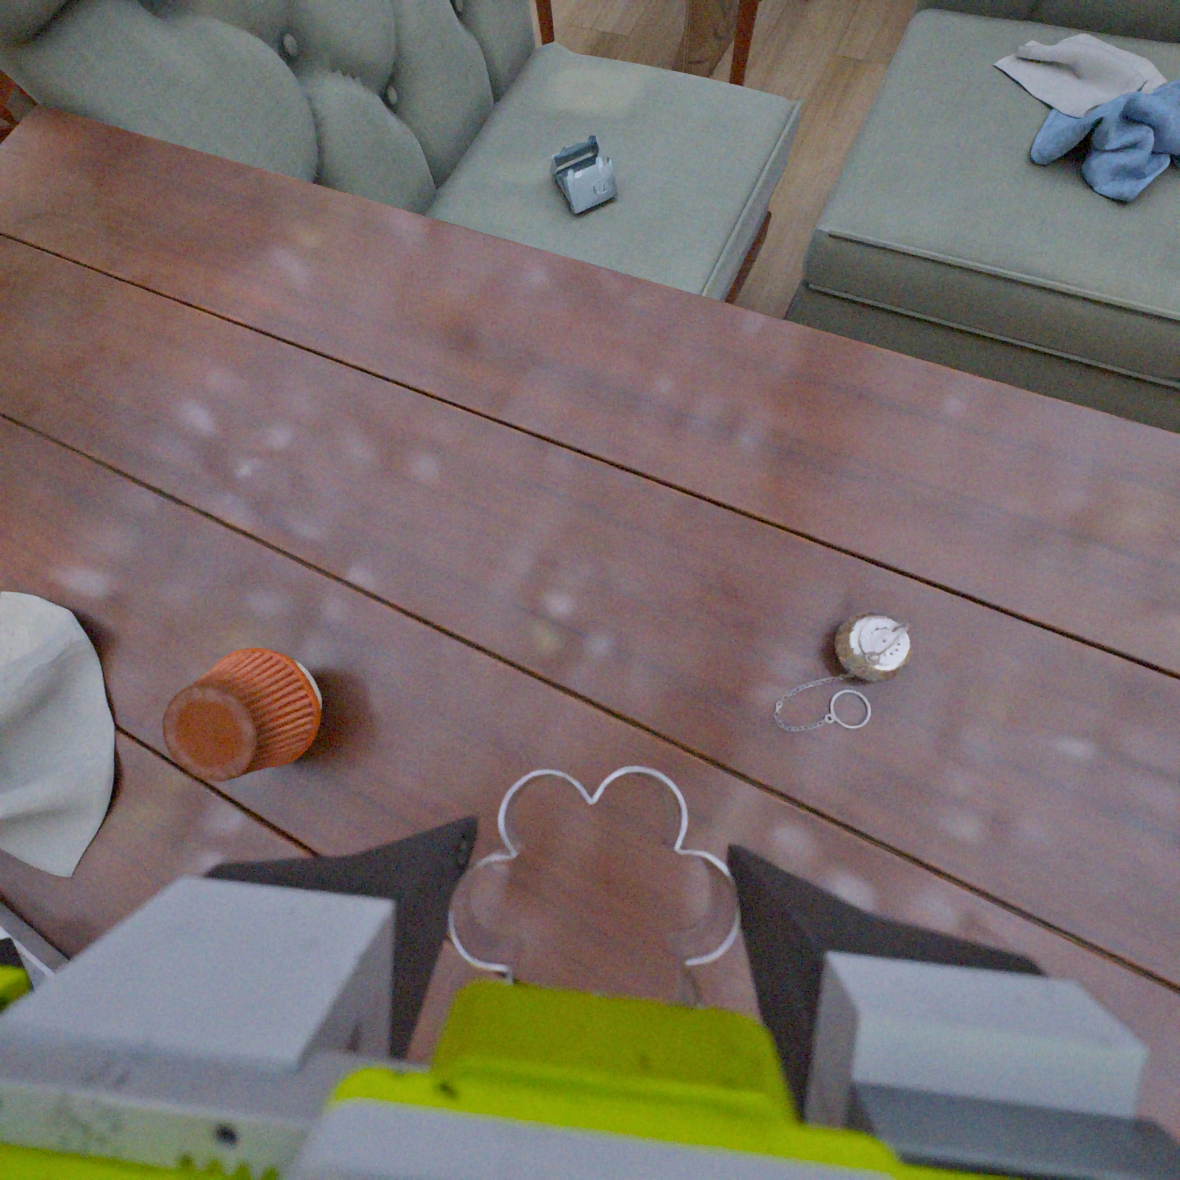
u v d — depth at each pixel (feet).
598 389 1.296
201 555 1.300
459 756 1.099
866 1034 0.236
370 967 0.259
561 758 1.075
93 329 1.547
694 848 1.003
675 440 1.235
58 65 1.800
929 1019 0.235
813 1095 0.273
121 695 1.225
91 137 1.787
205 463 1.373
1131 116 2.379
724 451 1.213
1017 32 2.853
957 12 3.003
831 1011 0.261
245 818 1.116
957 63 2.867
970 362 3.049
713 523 1.170
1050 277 2.483
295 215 1.576
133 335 1.522
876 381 1.216
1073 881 0.921
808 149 4.563
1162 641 1.005
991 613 1.054
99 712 1.212
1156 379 2.635
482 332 1.382
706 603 1.125
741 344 1.283
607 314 1.352
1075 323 2.563
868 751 1.013
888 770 1.000
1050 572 1.062
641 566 1.163
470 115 3.070
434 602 1.197
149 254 1.604
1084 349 2.656
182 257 1.584
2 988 0.251
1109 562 1.054
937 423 1.172
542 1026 0.174
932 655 1.046
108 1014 0.209
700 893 0.982
